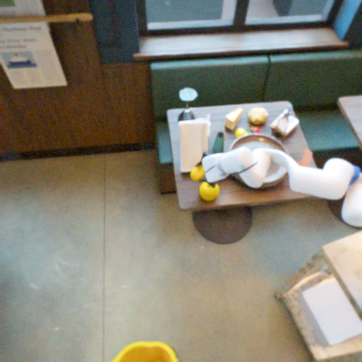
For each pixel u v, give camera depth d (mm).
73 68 1868
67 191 2374
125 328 1896
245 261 2124
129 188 2399
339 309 1736
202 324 1916
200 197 1505
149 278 2052
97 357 1814
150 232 2218
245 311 1960
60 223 2238
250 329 1908
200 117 1770
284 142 1690
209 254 2144
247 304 1982
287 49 1916
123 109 2196
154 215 2286
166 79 1899
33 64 1728
